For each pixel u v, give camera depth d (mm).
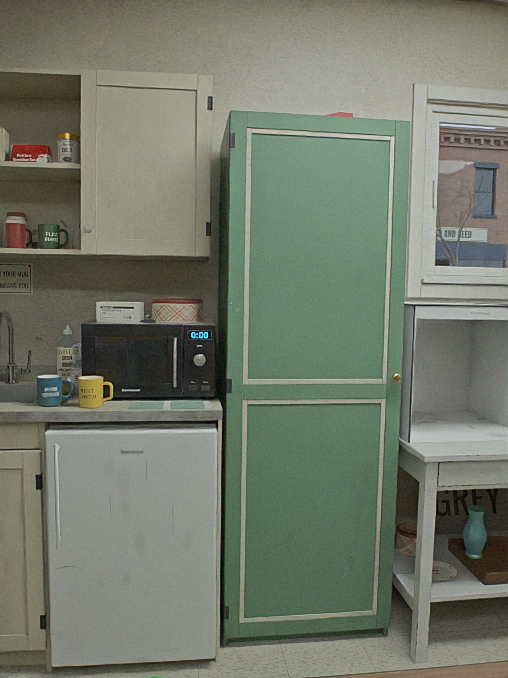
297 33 2344
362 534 2037
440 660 1954
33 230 2195
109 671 1871
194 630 1868
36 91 2142
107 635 1833
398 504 2585
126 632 1840
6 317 2175
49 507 1773
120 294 2349
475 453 1890
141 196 2022
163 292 2370
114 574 1818
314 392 1961
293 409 1964
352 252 1942
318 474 1996
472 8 2426
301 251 1919
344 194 1921
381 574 2053
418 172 2446
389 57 2400
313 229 1918
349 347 1970
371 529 2040
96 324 1903
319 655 1979
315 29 2352
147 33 2270
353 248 1941
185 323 1976
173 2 2272
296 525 2003
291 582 2020
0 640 1809
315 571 2027
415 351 2497
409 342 2008
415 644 1934
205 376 1964
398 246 1953
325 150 1899
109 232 2019
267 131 1866
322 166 1903
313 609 2040
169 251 2045
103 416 1776
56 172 2073
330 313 1951
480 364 2453
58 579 1797
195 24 2290
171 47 2287
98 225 2012
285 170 1889
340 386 1971
